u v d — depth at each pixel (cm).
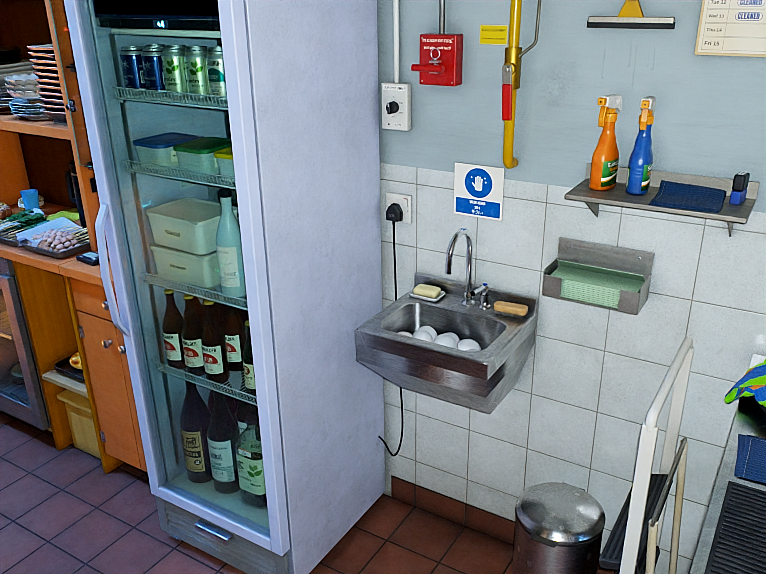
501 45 184.7
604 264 189.9
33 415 288.7
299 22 170.5
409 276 225.7
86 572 233.0
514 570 211.5
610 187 174.5
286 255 184.0
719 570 111.1
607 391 203.1
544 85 182.5
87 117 188.3
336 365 215.8
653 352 191.9
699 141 167.9
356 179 205.1
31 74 266.3
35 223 269.7
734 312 177.2
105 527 252.2
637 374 196.5
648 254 182.8
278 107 170.1
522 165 193.1
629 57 169.6
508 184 197.1
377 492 257.1
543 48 179.4
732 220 154.2
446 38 187.2
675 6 160.9
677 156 171.6
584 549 195.6
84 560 237.8
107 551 241.5
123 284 206.0
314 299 198.8
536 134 188.0
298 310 193.3
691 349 179.2
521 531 202.5
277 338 187.7
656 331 189.4
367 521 253.1
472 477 240.9
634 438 203.8
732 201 161.9
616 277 187.5
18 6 278.1
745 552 114.5
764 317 173.9
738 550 114.9
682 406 185.7
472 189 203.1
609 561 167.9
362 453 241.3
